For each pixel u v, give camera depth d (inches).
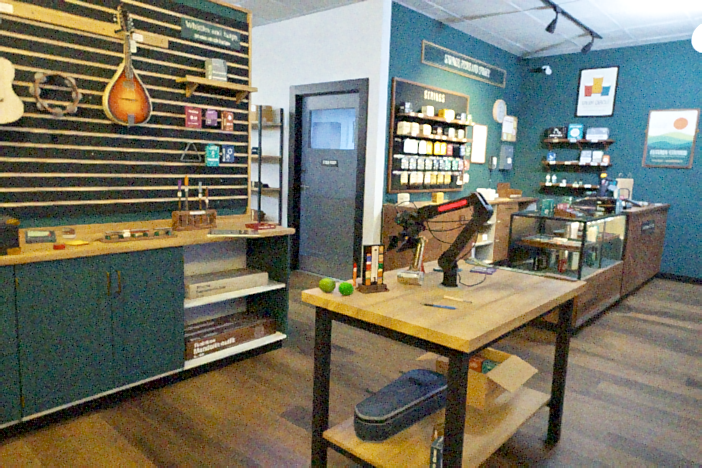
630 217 189.19
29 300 87.95
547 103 277.47
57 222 108.02
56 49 103.37
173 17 120.94
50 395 92.50
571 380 124.59
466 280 90.40
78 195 109.78
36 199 103.89
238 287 126.15
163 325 107.65
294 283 210.49
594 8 194.01
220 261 139.19
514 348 144.82
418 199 221.92
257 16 220.78
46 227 105.67
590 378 126.29
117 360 101.05
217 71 126.76
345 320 75.50
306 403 107.36
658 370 133.38
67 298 92.53
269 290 139.68
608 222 193.03
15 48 98.21
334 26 205.12
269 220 243.51
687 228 239.37
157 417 99.66
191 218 123.12
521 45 255.30
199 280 121.09
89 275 94.91
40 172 103.84
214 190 135.18
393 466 72.72
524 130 287.18
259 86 240.15
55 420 96.35
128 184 117.61
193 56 126.56
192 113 125.38
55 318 91.44
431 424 84.78
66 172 107.45
